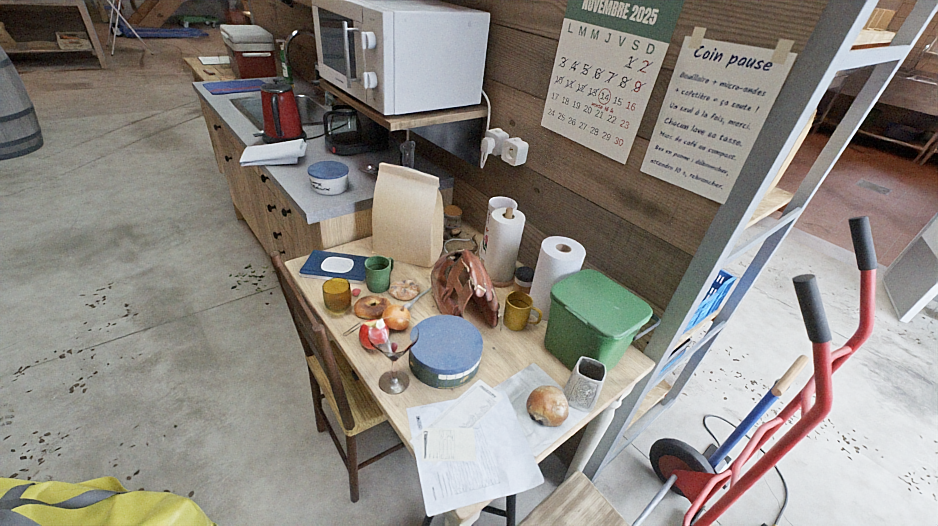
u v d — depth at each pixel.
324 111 2.188
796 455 1.832
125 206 2.884
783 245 3.340
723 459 1.702
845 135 1.176
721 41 0.817
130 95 4.654
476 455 0.905
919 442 1.950
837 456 1.848
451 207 1.619
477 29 1.214
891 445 1.922
